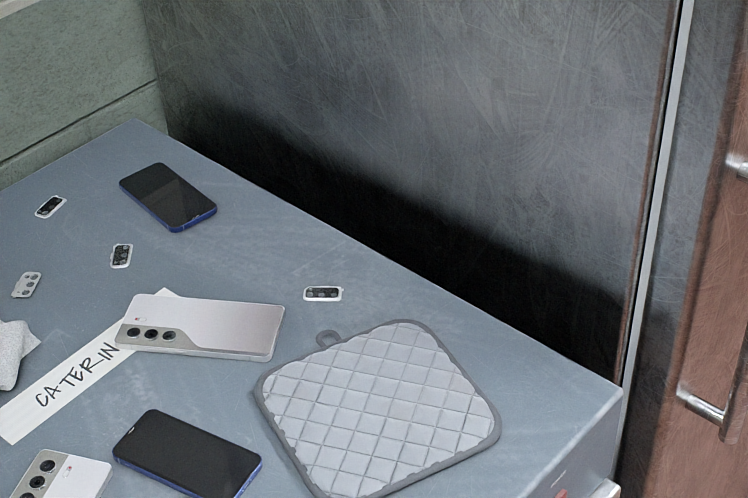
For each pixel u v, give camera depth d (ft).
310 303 3.663
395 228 4.048
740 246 3.321
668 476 3.877
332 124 3.981
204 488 3.052
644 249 3.285
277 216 4.037
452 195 3.711
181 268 3.832
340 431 3.177
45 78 4.391
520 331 3.844
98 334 3.591
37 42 4.287
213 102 4.483
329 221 4.340
